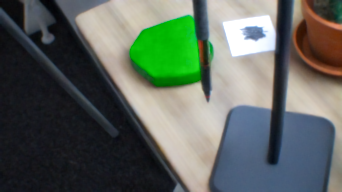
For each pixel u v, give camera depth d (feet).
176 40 2.223
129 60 2.274
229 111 2.056
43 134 5.444
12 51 6.209
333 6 1.986
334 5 1.973
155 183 4.989
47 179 5.115
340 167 1.873
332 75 2.091
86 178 5.086
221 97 2.112
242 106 2.051
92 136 5.375
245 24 2.338
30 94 5.783
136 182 5.014
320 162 1.871
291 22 1.375
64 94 5.738
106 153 5.239
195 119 2.061
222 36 2.308
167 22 2.291
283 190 1.820
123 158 5.187
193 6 1.701
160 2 2.473
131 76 2.220
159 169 5.077
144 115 2.094
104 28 2.405
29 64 6.055
